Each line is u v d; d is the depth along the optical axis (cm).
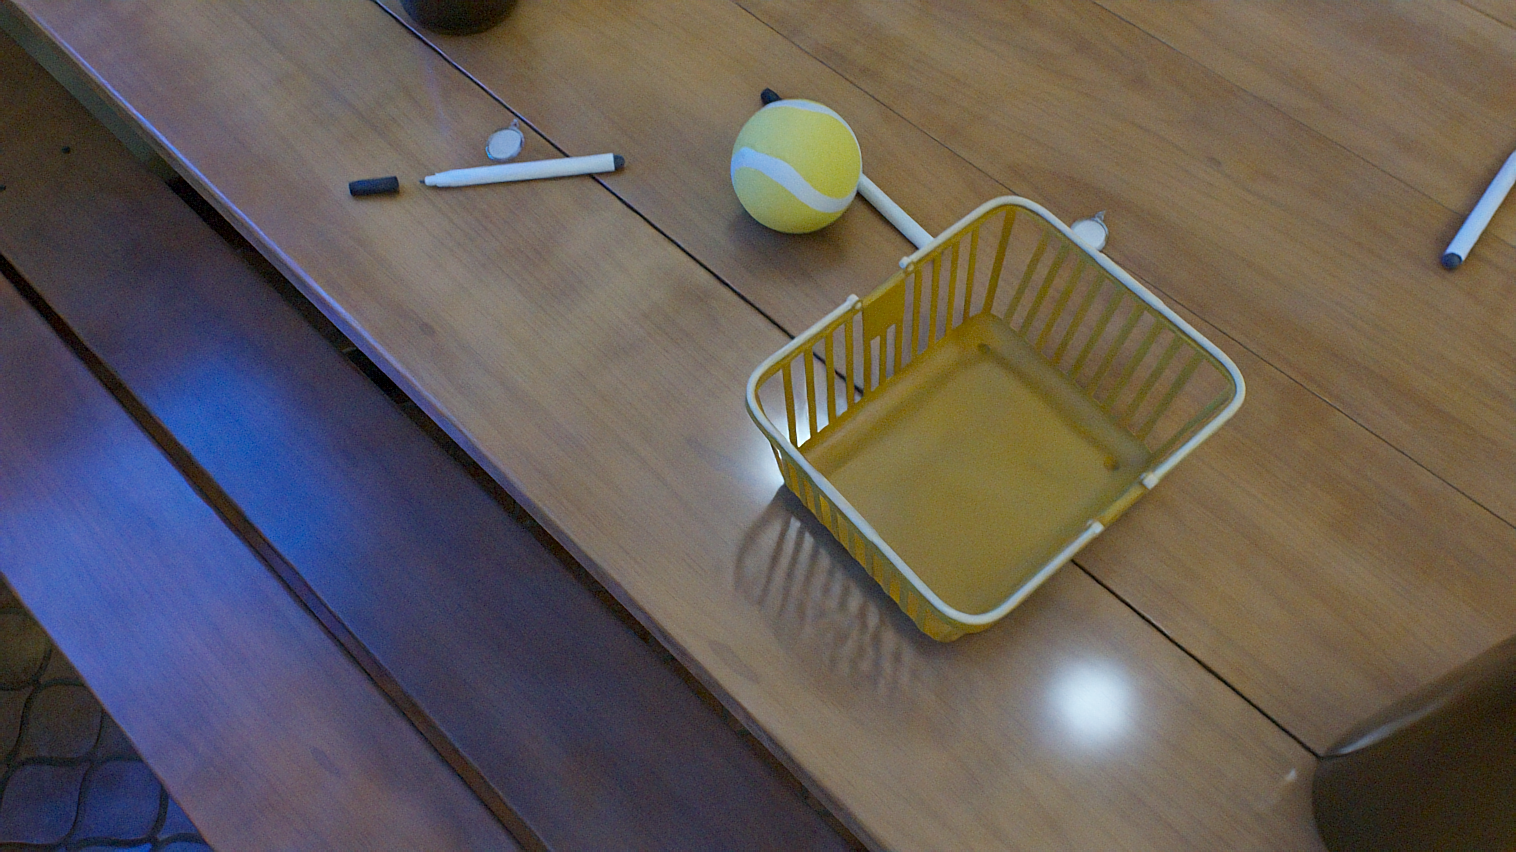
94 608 81.4
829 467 54.1
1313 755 48.1
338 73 67.1
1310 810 46.9
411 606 81.6
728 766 76.2
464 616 81.2
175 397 90.0
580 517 53.0
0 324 93.3
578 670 79.3
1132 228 61.8
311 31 68.8
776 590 51.3
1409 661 50.0
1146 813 46.7
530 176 62.8
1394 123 65.7
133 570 82.9
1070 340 54.3
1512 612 51.2
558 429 55.4
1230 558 52.3
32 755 120.3
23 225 98.4
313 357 92.0
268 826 74.2
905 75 67.4
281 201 62.3
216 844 73.6
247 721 77.5
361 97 66.2
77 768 119.6
